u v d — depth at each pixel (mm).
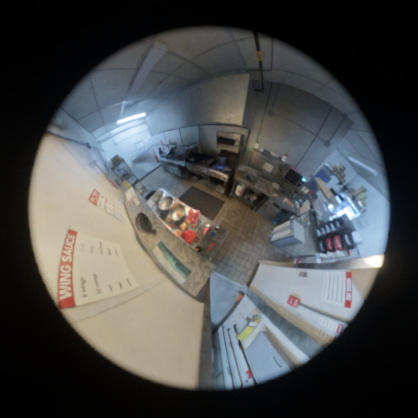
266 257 1422
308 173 792
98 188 267
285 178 1099
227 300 938
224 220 2045
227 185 2133
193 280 347
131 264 217
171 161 2412
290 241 1046
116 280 87
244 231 1858
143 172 3227
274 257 1382
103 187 356
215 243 929
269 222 1961
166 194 1405
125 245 281
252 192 2203
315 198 771
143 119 1430
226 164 2046
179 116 757
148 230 476
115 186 703
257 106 555
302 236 841
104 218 228
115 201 493
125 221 471
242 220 2034
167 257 418
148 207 646
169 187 2809
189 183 2892
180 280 339
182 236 959
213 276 1290
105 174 491
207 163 2040
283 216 1437
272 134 853
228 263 1447
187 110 632
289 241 1068
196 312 179
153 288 195
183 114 710
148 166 3315
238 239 1752
